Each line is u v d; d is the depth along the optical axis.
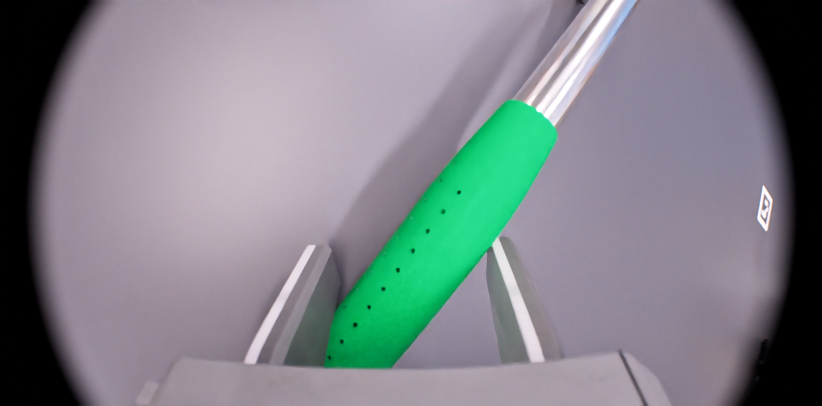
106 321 0.114
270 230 0.135
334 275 0.119
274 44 0.130
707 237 0.231
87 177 0.109
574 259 0.183
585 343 0.192
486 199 0.100
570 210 0.180
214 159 0.126
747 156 0.252
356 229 0.146
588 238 0.186
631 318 0.204
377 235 0.149
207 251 0.128
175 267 0.124
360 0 0.139
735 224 0.248
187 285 0.126
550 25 0.170
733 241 0.249
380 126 0.146
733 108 0.240
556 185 0.176
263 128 0.131
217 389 0.052
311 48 0.135
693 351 0.239
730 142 0.238
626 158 0.192
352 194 0.144
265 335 0.077
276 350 0.073
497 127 0.105
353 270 0.146
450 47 0.153
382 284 0.103
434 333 0.160
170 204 0.122
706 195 0.227
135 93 0.114
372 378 0.054
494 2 0.159
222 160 0.127
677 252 0.217
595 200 0.186
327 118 0.139
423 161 0.153
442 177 0.109
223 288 0.130
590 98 0.181
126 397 0.117
